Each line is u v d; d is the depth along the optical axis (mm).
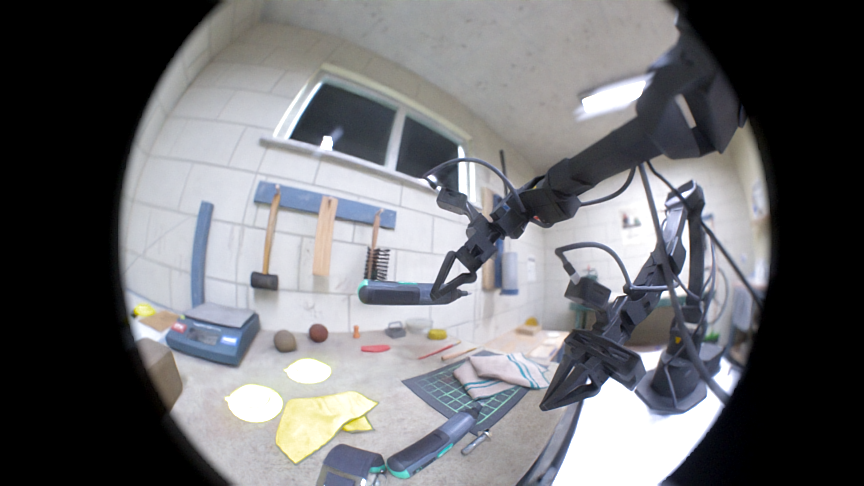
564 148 1702
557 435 553
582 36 450
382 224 747
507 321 1342
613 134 93
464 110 1328
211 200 277
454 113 1224
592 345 181
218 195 300
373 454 81
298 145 503
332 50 575
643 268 175
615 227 1428
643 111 53
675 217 156
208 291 246
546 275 2003
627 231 1313
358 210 681
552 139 1605
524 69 886
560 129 1429
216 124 236
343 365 345
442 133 1236
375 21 532
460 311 1009
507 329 1334
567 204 201
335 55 594
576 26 398
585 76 759
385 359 424
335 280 603
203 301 214
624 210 1351
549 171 189
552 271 1953
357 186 703
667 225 172
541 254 1998
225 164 310
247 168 384
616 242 1406
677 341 121
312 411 151
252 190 405
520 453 114
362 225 704
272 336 359
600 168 126
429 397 269
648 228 1117
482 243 222
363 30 580
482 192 1278
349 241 660
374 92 829
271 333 375
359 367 354
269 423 84
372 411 207
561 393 134
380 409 217
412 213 877
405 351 496
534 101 1173
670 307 780
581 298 155
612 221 1460
